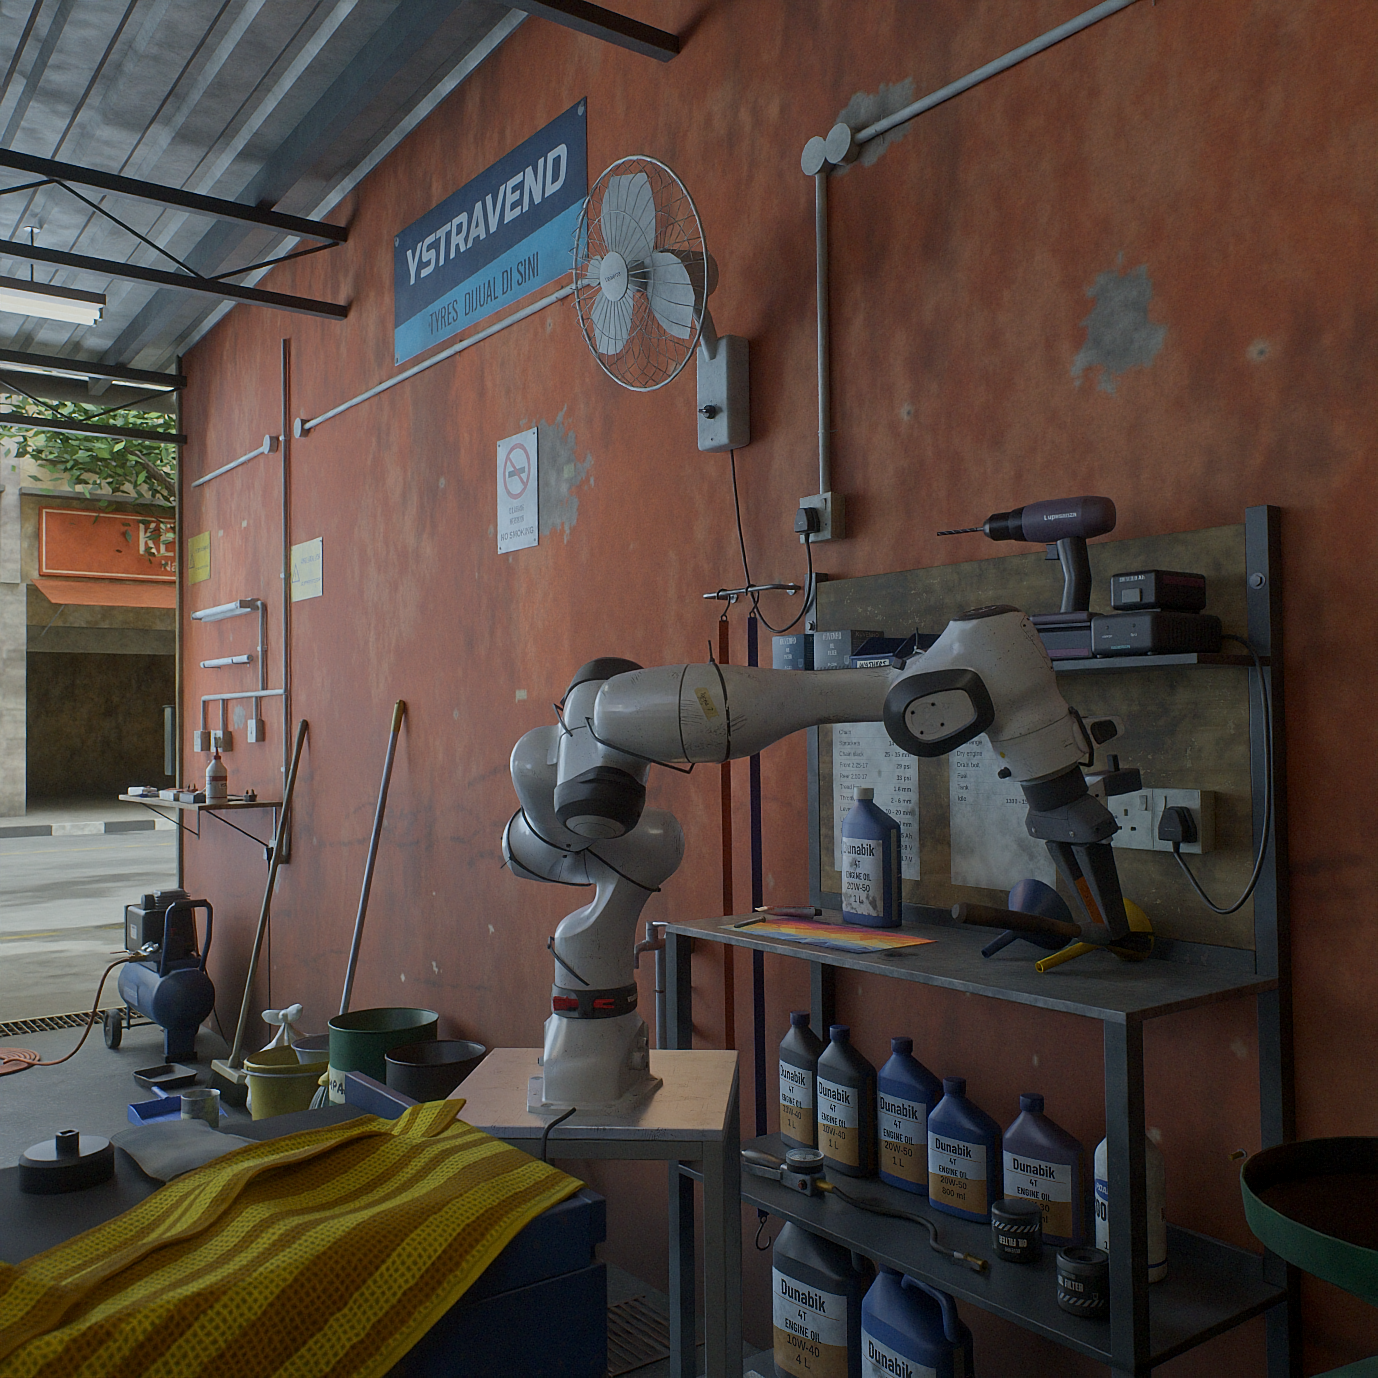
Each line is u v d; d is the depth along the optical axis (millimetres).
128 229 3938
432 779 3793
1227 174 1816
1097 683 1938
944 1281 1734
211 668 5466
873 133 2347
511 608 3427
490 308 3524
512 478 3420
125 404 5632
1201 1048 1838
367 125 3880
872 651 2156
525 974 3354
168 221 4528
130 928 5161
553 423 3262
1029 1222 1788
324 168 4134
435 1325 856
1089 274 1996
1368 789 1656
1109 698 1922
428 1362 853
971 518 2178
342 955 4320
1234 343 1805
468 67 3607
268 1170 969
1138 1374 1506
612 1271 2985
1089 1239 1869
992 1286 1717
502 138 3482
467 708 3621
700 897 2766
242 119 3872
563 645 3217
